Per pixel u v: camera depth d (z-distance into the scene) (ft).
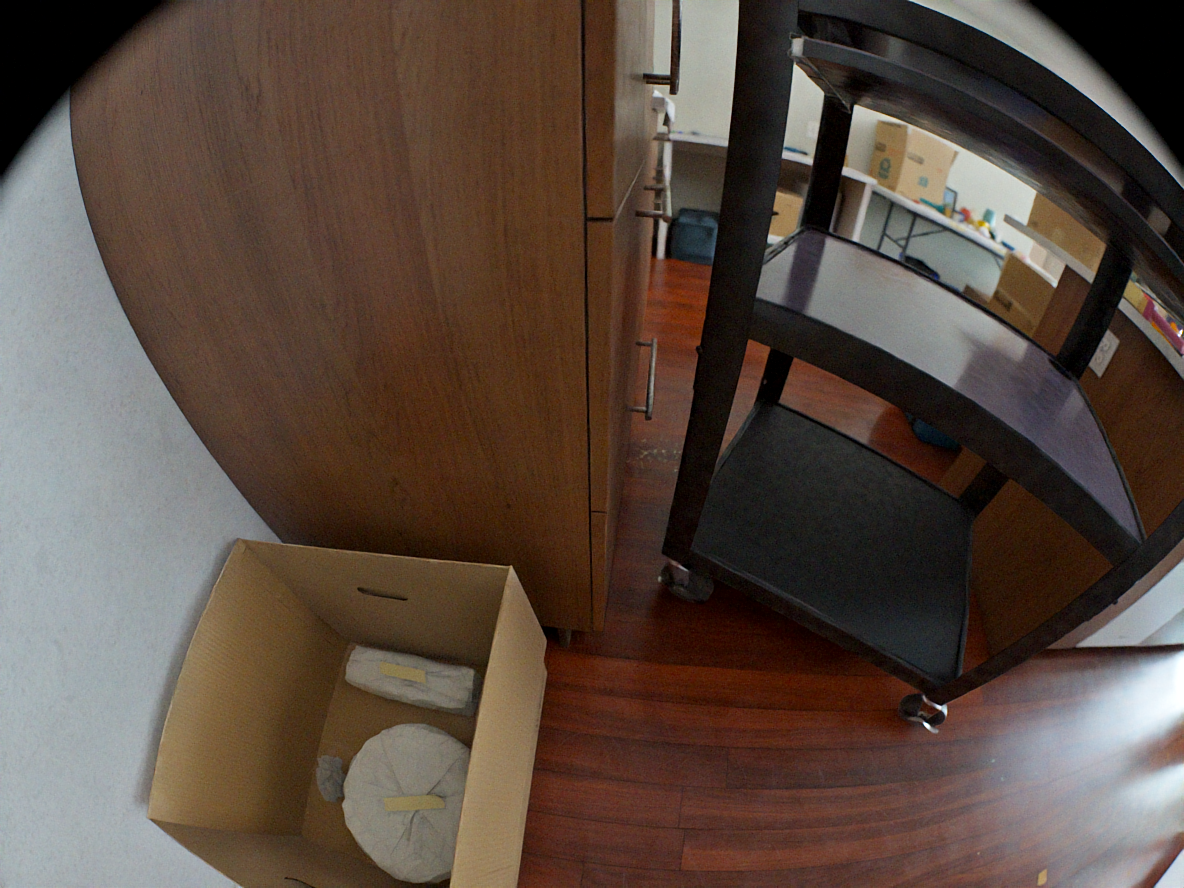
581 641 2.957
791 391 4.590
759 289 1.388
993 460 1.085
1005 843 1.813
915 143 3.690
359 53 0.374
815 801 2.290
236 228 0.714
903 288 1.656
